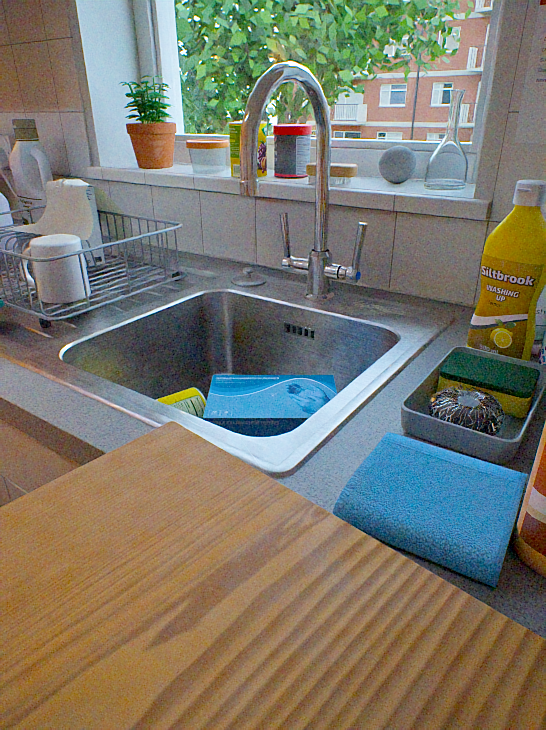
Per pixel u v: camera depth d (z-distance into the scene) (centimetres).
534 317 62.2
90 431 54.4
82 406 59.0
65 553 30.1
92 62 118.6
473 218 79.4
